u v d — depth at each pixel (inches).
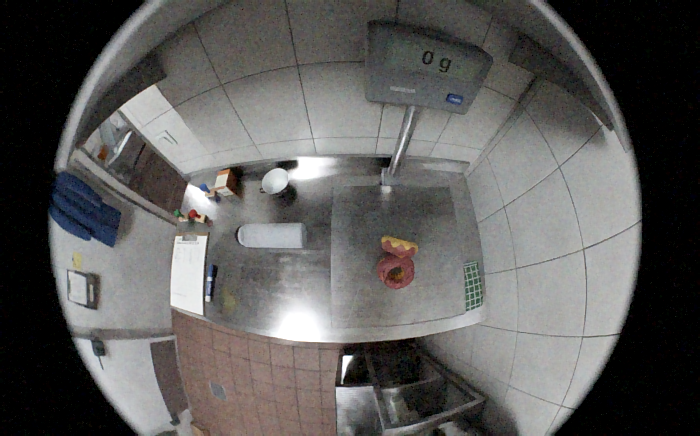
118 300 22.50
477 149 21.04
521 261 14.52
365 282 17.70
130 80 4.01
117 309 20.82
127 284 28.56
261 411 36.81
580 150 5.34
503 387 10.62
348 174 25.43
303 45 10.01
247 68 11.11
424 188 21.03
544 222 11.26
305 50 10.50
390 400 23.14
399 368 38.74
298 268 21.33
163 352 33.45
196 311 18.80
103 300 15.64
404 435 11.43
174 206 55.81
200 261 21.29
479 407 11.56
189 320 47.54
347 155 23.69
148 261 41.00
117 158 24.10
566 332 5.54
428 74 8.68
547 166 10.12
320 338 18.54
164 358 32.51
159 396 18.97
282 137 20.61
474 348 20.05
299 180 25.28
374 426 20.66
